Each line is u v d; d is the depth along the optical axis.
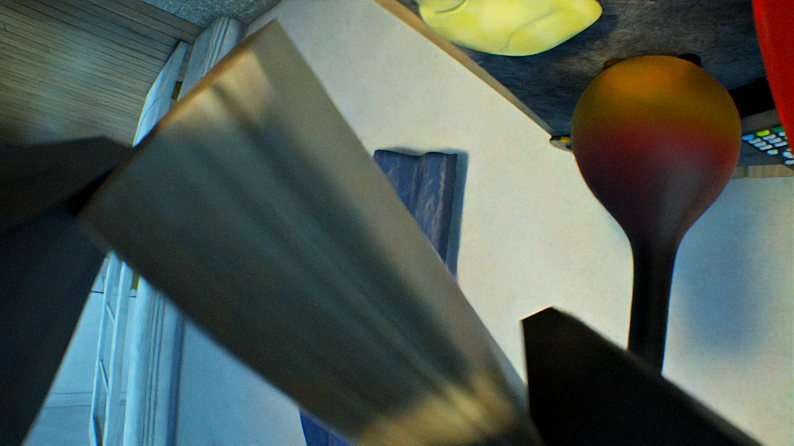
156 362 1.290
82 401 4.385
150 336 1.296
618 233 0.518
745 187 0.422
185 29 1.593
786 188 0.392
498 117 0.679
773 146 0.248
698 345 0.425
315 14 1.182
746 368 0.385
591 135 0.210
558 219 0.578
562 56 0.237
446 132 0.746
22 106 2.717
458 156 0.717
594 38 0.212
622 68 0.203
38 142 3.901
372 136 0.877
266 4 1.413
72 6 1.409
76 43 1.710
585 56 0.232
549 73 0.259
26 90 2.372
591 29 0.205
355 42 1.000
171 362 1.327
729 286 0.416
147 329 1.318
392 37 0.907
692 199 0.190
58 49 1.776
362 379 0.053
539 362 0.089
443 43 0.252
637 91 0.189
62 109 2.719
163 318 1.324
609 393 0.072
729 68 0.208
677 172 0.184
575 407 0.077
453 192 0.644
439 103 0.771
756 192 0.413
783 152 0.252
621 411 0.068
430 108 0.784
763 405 0.367
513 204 0.630
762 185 0.410
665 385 0.065
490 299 0.622
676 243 0.203
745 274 0.406
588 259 0.538
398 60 0.875
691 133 0.178
